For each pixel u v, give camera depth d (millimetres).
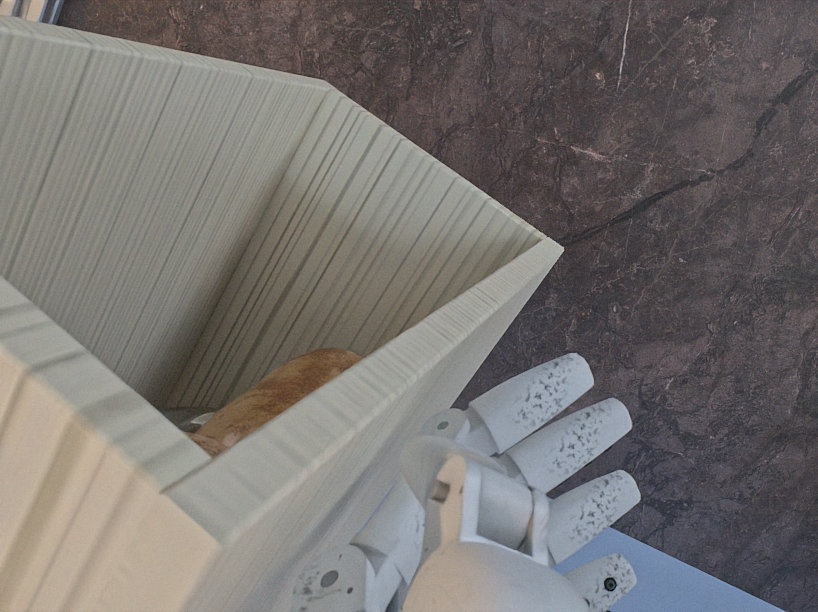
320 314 351
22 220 213
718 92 569
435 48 553
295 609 128
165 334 343
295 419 101
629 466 732
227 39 549
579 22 545
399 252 328
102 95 208
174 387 395
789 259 632
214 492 82
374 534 140
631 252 629
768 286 644
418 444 123
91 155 220
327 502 137
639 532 771
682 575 766
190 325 361
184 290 331
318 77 562
